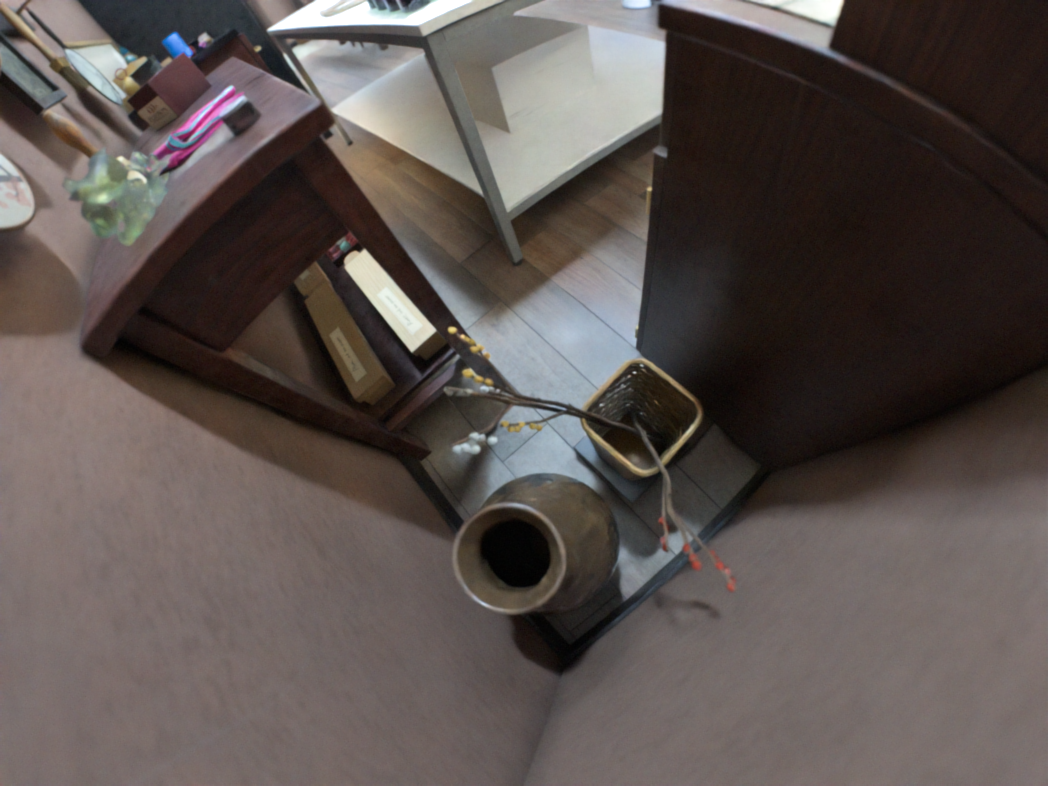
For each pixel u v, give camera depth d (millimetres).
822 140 210
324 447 584
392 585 449
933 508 196
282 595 279
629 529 816
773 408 546
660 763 201
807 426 495
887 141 169
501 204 897
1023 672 62
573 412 573
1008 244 136
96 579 135
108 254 268
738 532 589
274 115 262
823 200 248
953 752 63
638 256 1069
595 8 1954
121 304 228
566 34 866
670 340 688
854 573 229
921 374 265
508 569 680
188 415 326
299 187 323
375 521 550
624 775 213
